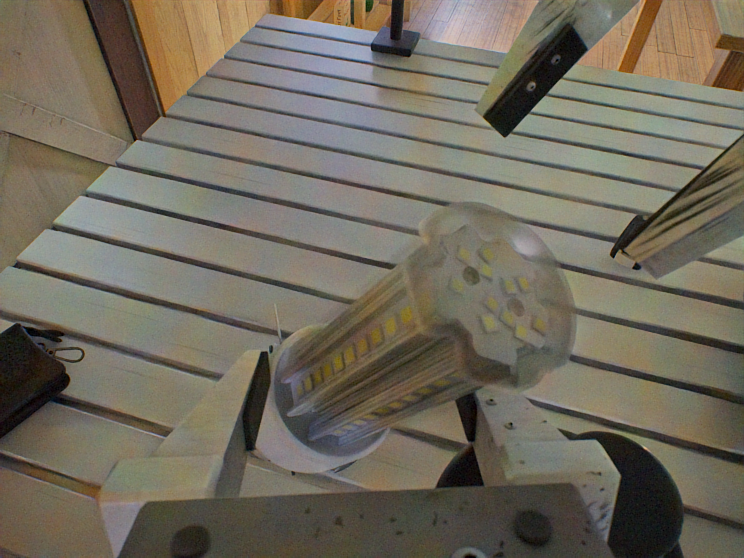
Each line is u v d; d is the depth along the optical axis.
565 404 0.416
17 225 1.201
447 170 0.605
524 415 0.128
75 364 0.425
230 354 0.436
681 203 0.107
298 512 0.091
